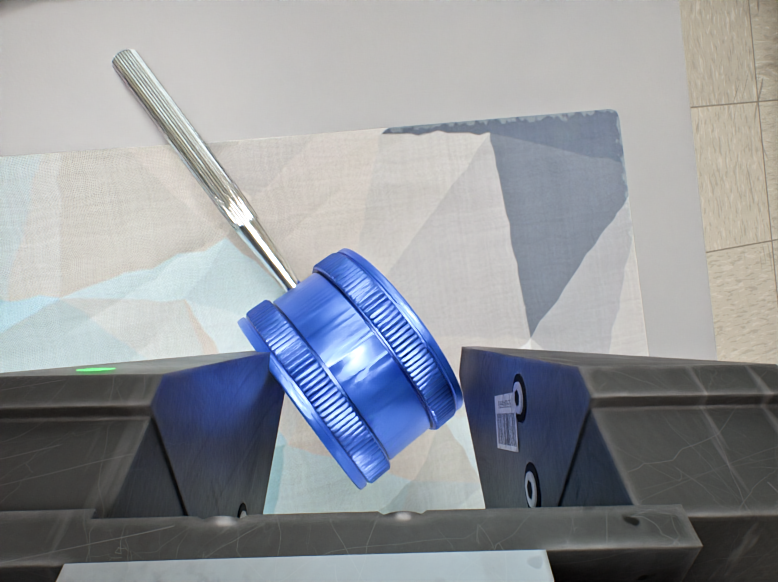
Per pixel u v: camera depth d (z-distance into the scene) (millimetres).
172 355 176
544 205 215
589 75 220
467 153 205
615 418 63
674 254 235
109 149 170
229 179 163
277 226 185
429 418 150
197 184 177
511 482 101
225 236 180
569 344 220
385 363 136
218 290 180
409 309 138
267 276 185
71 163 167
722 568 59
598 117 221
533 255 214
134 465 59
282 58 185
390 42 196
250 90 182
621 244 226
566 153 217
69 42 167
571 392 70
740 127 1194
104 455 59
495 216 209
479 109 207
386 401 137
